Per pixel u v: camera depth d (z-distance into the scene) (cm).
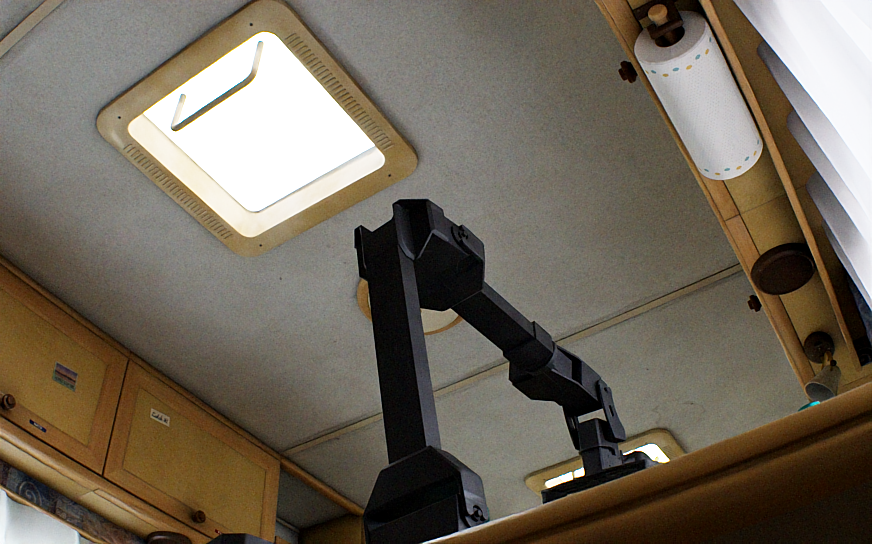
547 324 221.5
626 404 249.3
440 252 83.4
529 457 269.0
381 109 171.5
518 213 193.1
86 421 202.2
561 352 98.9
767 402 252.0
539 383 98.1
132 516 206.3
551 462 271.8
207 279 206.2
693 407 252.0
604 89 168.9
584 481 97.9
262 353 227.4
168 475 219.2
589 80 167.3
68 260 200.1
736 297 215.9
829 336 159.7
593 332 224.0
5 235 193.3
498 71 165.5
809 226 138.1
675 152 180.9
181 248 198.3
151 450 217.7
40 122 170.1
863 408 28.9
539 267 206.0
